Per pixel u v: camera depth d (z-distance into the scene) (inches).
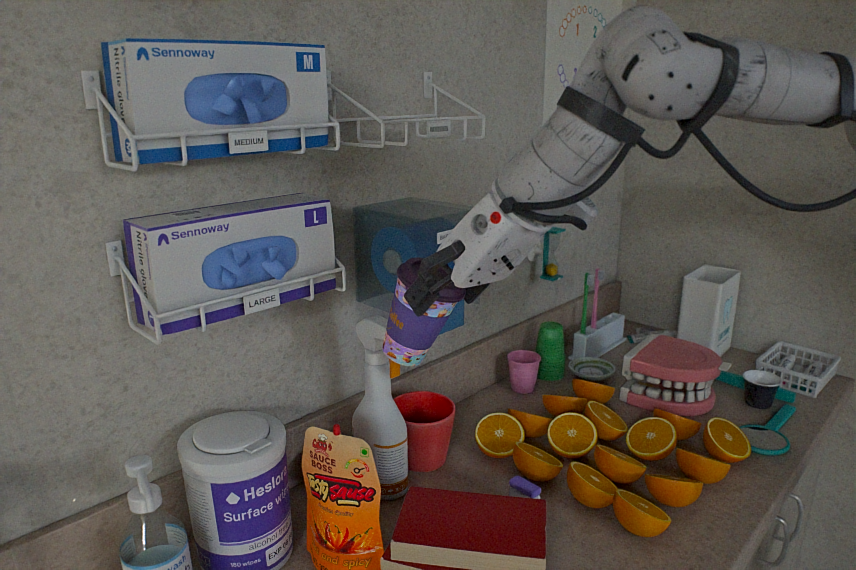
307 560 31.26
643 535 31.91
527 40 45.77
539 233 25.89
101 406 28.65
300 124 28.88
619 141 22.16
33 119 24.32
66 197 25.82
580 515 34.45
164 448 31.41
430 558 28.12
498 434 40.02
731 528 33.04
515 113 46.46
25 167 24.47
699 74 19.51
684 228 57.58
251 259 28.81
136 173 27.73
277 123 28.38
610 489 34.73
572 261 56.73
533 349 53.43
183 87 24.94
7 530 26.56
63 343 26.89
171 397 31.15
